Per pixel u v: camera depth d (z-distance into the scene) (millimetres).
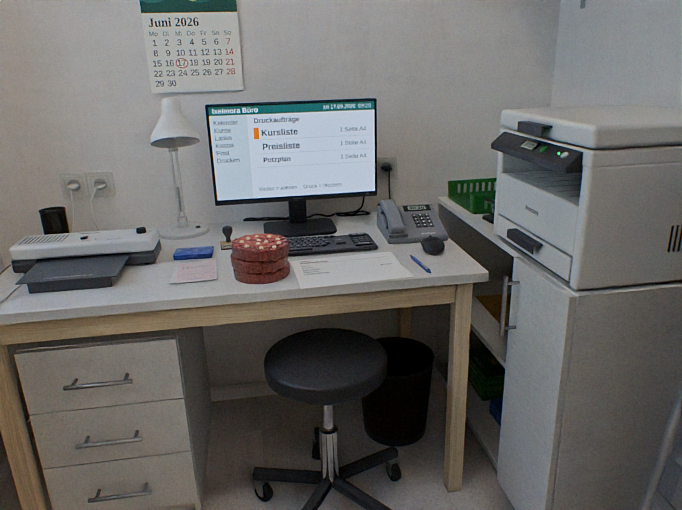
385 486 1748
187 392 1567
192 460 1576
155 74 1805
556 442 1322
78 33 1741
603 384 1287
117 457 1534
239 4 1788
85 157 1861
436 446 1922
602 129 1096
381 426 1907
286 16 1822
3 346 1368
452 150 2058
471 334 2282
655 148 1129
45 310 1300
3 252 1917
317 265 1532
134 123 1852
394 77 1940
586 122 1151
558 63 1992
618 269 1205
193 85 1834
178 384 1493
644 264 1212
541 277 1312
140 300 1338
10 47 1724
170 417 1520
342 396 1378
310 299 1440
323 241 1686
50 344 1434
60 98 1792
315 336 1608
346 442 1955
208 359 2170
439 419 2066
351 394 1385
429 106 1992
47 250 1511
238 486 1765
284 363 1468
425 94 1976
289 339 1595
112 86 1805
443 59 1947
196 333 1862
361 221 1946
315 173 1813
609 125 1103
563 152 1191
